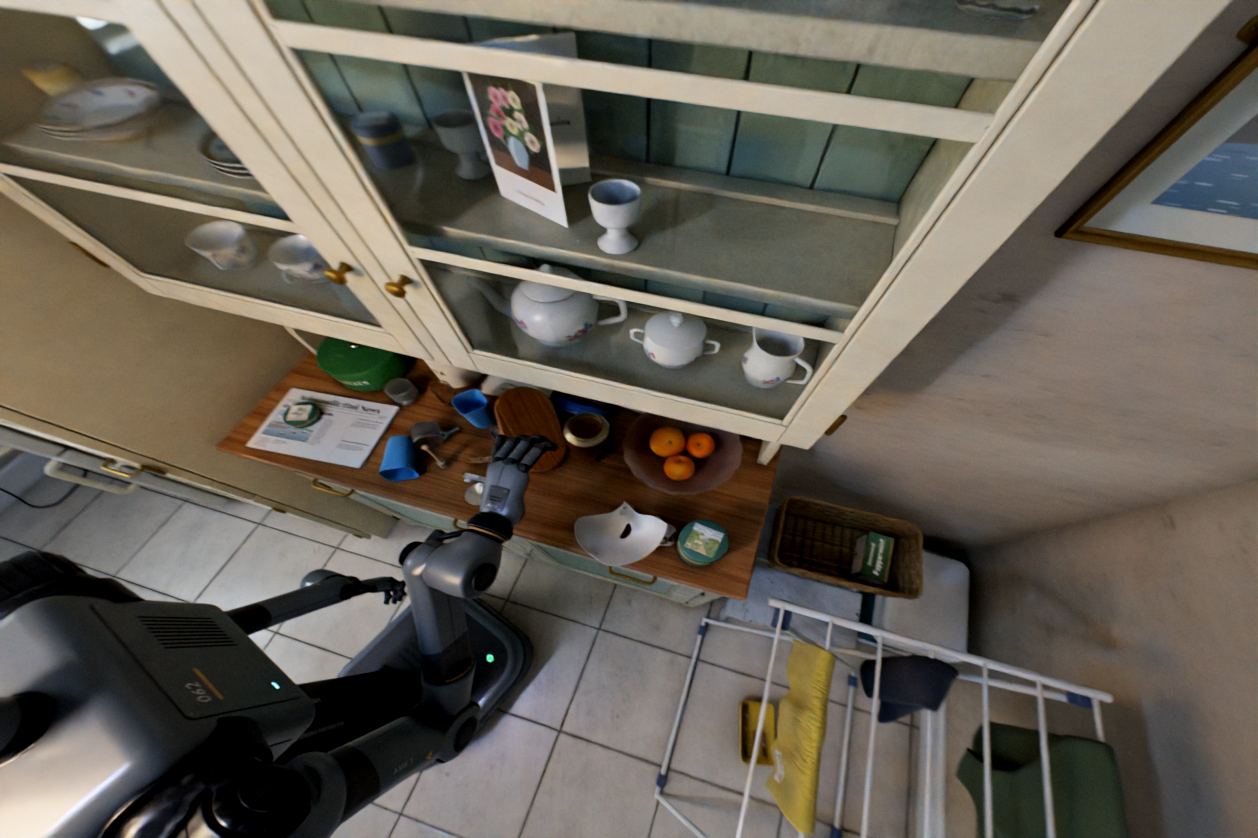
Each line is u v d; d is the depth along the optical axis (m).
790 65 0.423
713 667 1.526
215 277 0.774
